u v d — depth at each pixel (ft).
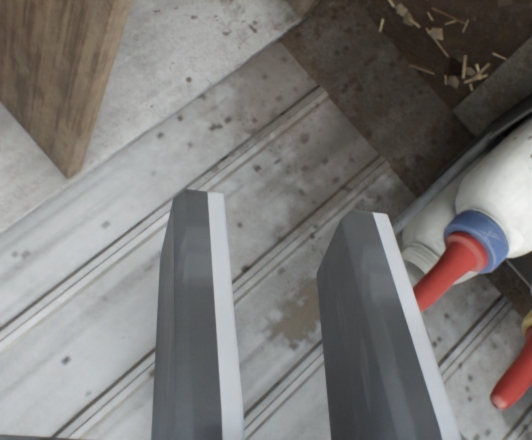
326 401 3.052
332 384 0.482
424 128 3.587
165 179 3.123
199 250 0.442
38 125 2.772
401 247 3.360
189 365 0.378
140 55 3.156
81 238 2.949
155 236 3.039
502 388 2.415
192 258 0.435
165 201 3.095
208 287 0.421
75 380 2.790
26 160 2.885
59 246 2.914
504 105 3.382
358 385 0.439
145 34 3.191
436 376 0.409
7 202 2.818
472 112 3.539
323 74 3.506
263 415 2.944
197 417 0.356
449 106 3.657
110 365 2.842
